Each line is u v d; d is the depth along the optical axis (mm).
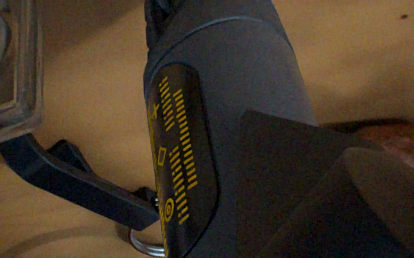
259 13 138
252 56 128
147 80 138
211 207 109
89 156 230
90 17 194
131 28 198
